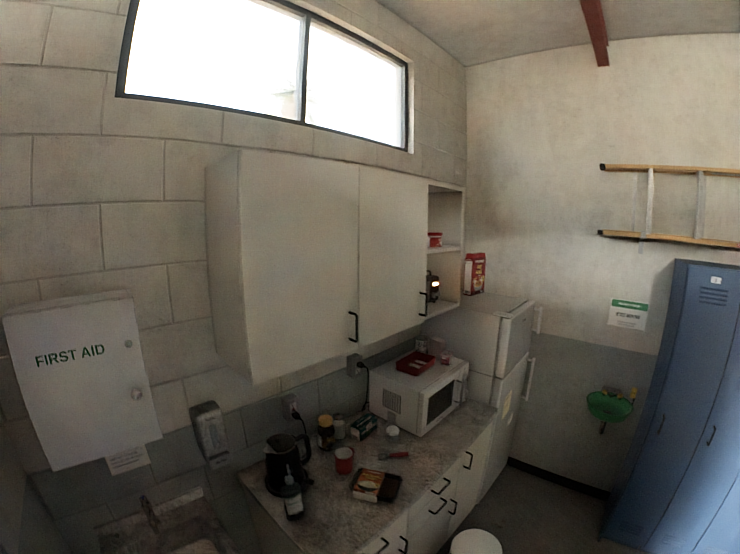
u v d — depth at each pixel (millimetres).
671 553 1065
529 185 1992
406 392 1468
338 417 1420
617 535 1313
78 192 675
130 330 721
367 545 878
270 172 820
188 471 994
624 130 1511
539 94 1830
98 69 638
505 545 1534
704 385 1050
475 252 2235
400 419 1516
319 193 954
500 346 1685
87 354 633
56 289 656
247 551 1201
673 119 1296
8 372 547
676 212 1379
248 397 1185
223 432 1011
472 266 2121
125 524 777
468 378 1676
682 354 1131
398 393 1504
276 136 1143
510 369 1778
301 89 1230
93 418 641
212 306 1016
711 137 1164
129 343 717
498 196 2159
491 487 2060
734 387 942
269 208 834
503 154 2084
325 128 1356
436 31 1683
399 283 1306
